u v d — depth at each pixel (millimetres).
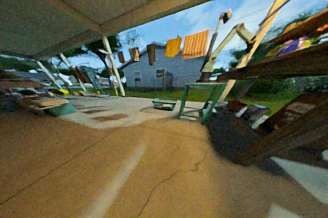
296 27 603
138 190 368
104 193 359
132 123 993
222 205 321
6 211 309
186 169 456
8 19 1550
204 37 1077
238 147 610
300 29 626
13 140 704
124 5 1284
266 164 481
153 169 458
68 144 653
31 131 838
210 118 1120
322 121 227
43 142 677
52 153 569
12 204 327
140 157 533
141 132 807
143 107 1664
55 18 1535
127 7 1324
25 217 295
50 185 388
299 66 303
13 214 302
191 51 1221
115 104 1926
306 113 253
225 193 356
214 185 384
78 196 350
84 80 2516
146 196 348
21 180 409
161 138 717
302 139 273
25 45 2582
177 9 1218
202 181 400
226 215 297
